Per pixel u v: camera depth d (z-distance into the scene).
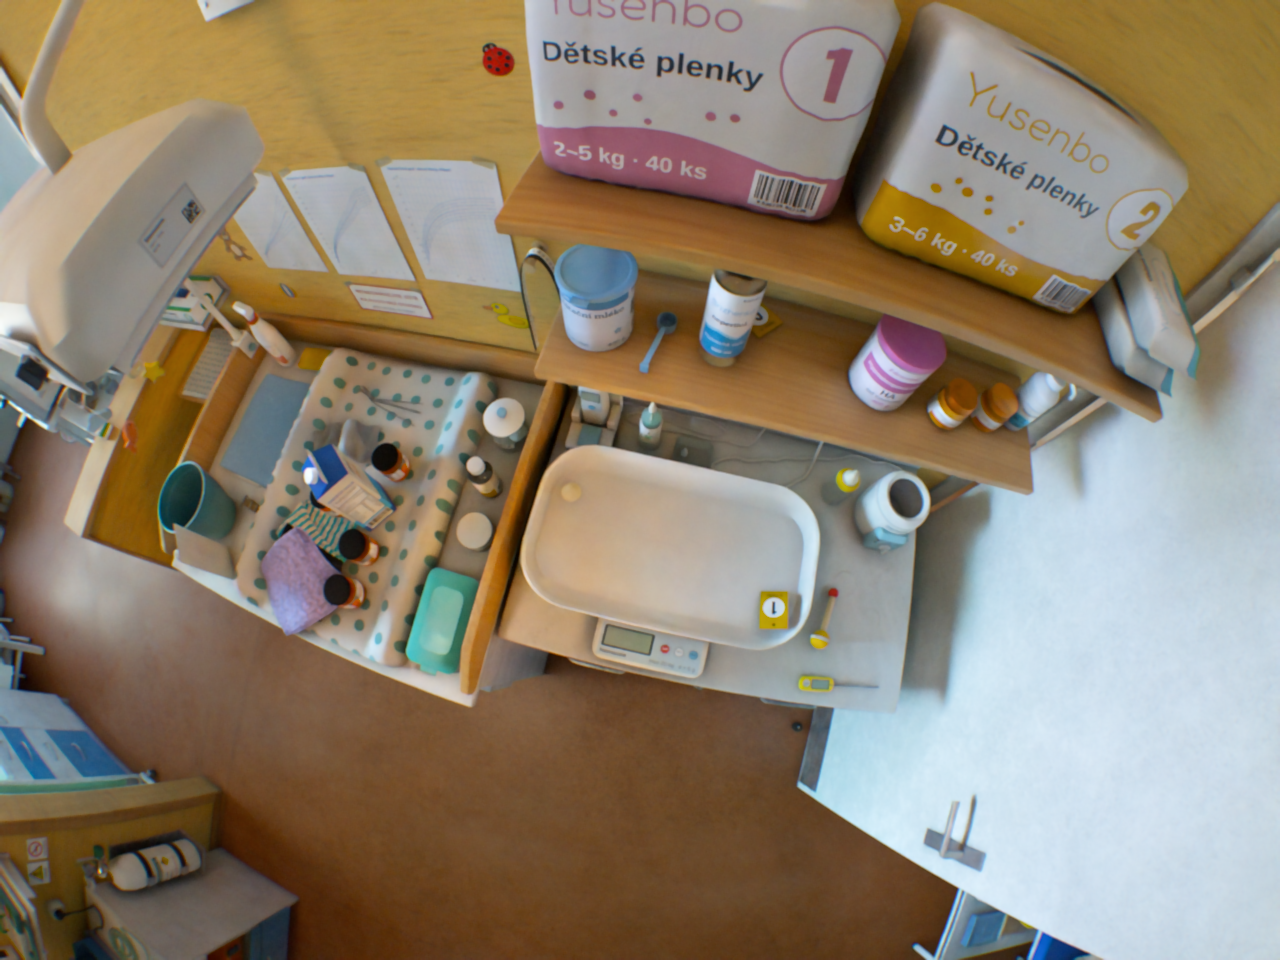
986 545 0.971
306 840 1.402
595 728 1.684
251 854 1.326
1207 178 0.265
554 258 0.794
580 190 0.453
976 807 0.690
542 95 0.366
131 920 0.556
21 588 1.597
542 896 1.411
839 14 0.239
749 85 0.316
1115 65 0.239
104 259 0.190
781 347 0.723
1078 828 0.430
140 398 1.025
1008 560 0.874
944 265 0.418
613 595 0.942
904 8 0.305
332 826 1.446
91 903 0.491
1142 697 0.424
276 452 1.091
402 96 0.517
